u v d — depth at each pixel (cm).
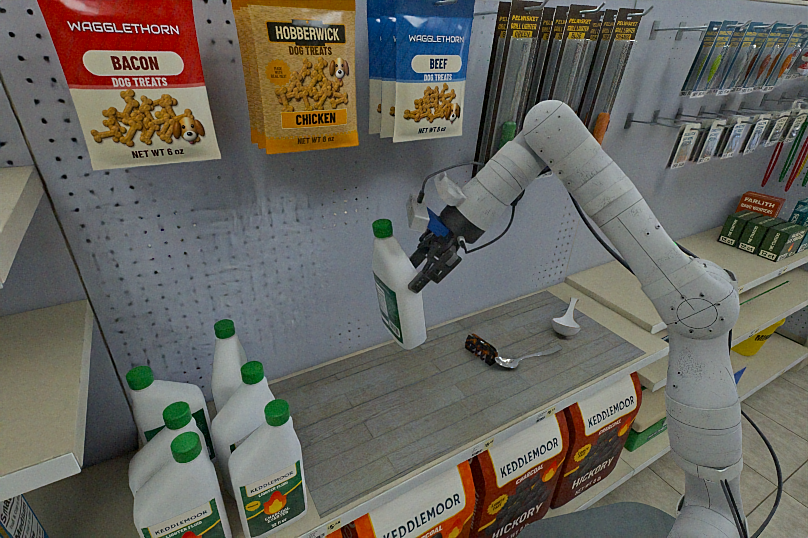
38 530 63.6
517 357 106.8
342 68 58.8
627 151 127.6
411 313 75.1
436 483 87.5
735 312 54.9
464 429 87.0
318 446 82.3
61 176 62.3
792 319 198.1
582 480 120.4
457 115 71.9
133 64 47.2
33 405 51.4
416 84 65.0
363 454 81.1
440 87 67.0
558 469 108.2
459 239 66.2
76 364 57.5
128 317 75.6
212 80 66.4
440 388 96.6
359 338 105.9
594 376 101.9
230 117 69.9
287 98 56.6
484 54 88.6
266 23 52.7
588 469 118.5
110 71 46.6
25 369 56.5
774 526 134.6
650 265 57.8
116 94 47.5
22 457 45.4
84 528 74.3
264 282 85.9
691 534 68.1
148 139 50.9
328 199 85.0
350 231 90.9
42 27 54.9
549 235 126.4
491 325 118.1
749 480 147.9
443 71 66.3
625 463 135.2
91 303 72.0
